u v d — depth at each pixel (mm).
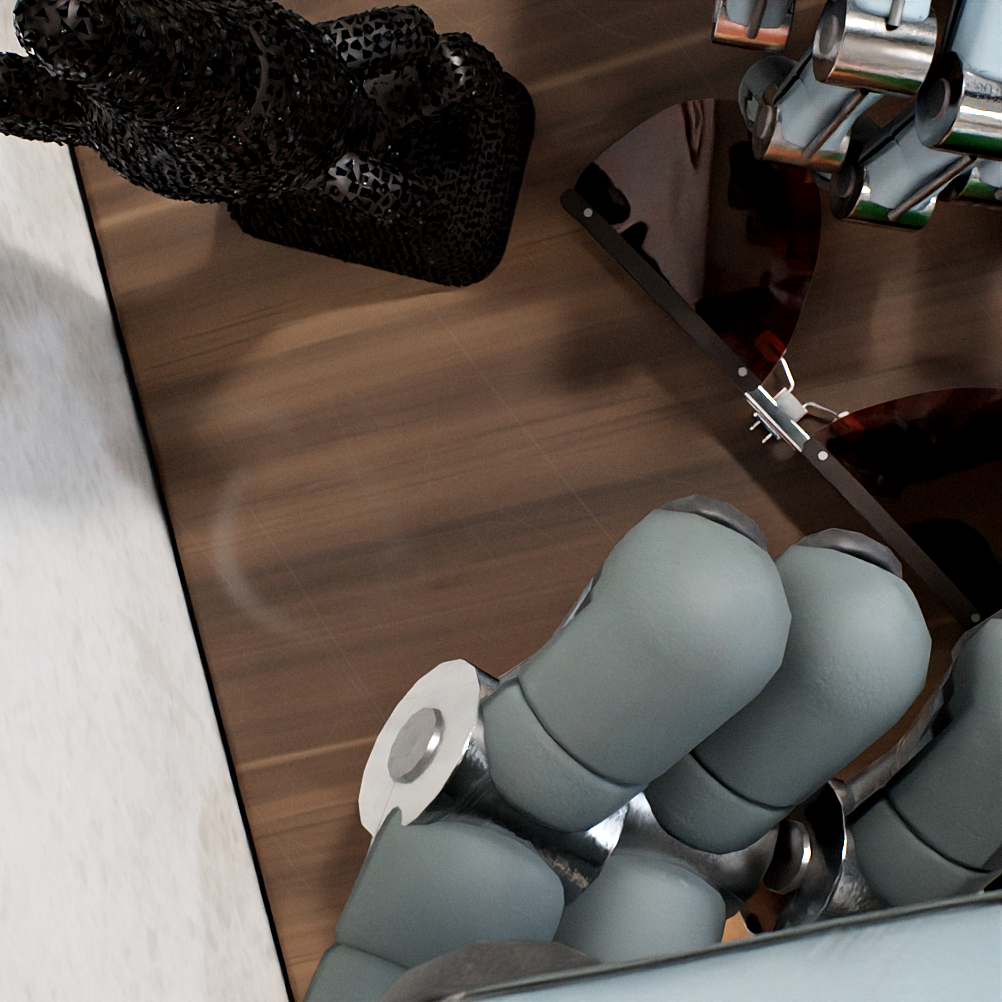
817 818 158
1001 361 426
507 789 142
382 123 377
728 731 148
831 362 432
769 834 159
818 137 354
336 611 459
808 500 437
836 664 143
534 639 452
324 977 139
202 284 455
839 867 154
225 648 465
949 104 330
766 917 160
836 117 345
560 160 437
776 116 359
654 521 139
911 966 73
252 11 277
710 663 133
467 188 424
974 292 425
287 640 462
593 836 146
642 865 154
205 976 430
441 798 141
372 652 459
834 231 429
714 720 138
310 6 443
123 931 393
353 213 413
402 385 450
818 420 434
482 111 400
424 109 379
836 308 431
